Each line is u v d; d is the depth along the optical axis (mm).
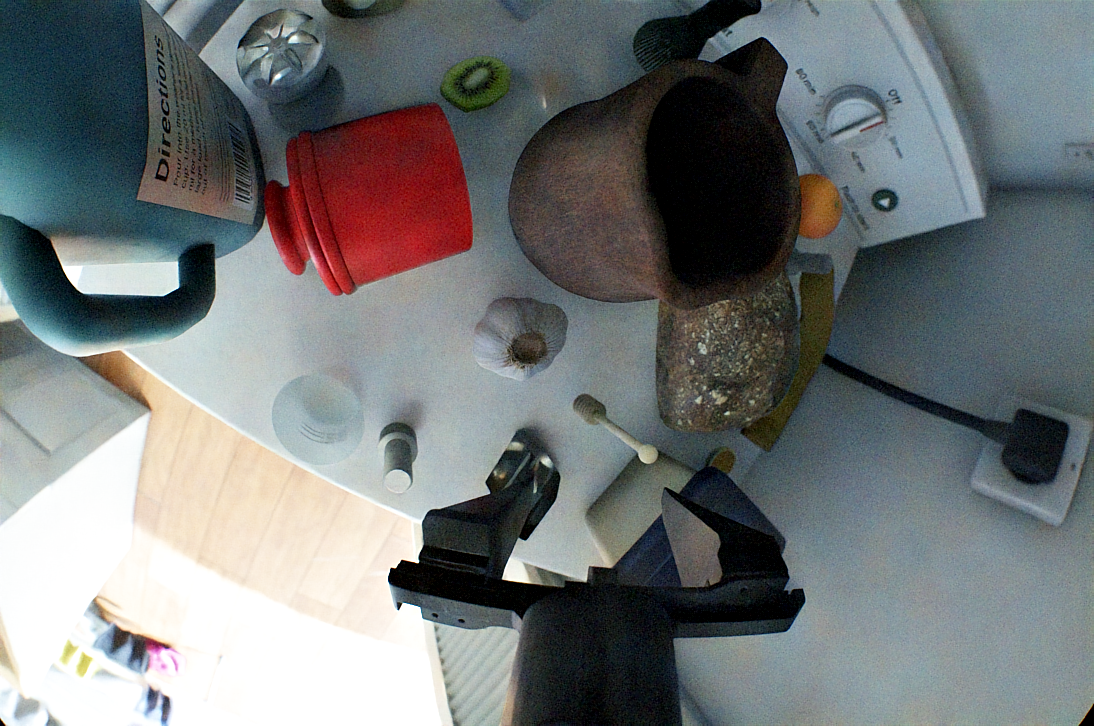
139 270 215
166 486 975
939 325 392
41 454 474
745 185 200
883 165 335
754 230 192
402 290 287
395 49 249
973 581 224
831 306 435
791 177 169
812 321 421
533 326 246
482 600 146
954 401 338
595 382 351
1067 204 238
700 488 279
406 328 293
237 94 217
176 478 986
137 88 83
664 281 147
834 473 441
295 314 264
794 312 316
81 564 587
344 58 239
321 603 1220
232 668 1126
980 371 319
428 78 262
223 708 1126
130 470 865
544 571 674
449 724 535
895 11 198
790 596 132
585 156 166
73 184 64
